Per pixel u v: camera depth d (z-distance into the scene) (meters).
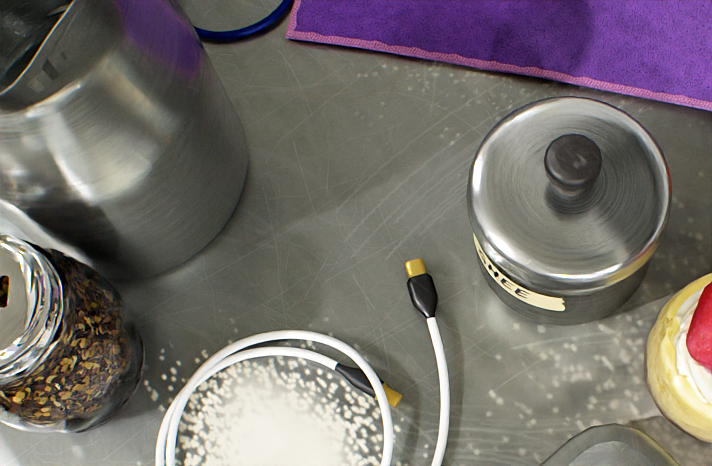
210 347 0.513
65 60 0.361
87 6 0.354
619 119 0.461
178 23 0.430
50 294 0.414
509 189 0.451
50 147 0.395
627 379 0.510
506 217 0.448
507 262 0.449
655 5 0.553
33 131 0.385
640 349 0.514
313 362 0.511
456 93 0.546
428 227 0.528
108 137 0.406
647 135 0.460
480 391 0.508
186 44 0.433
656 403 0.500
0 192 0.420
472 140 0.539
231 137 0.496
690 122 0.543
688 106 0.545
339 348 0.502
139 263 0.498
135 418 0.504
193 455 0.500
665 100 0.541
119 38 0.385
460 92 0.546
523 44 0.548
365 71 0.549
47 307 0.412
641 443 0.477
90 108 0.390
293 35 0.550
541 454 0.501
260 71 0.549
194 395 0.505
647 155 0.456
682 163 0.537
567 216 0.448
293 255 0.524
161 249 0.494
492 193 0.451
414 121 0.542
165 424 0.496
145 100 0.410
